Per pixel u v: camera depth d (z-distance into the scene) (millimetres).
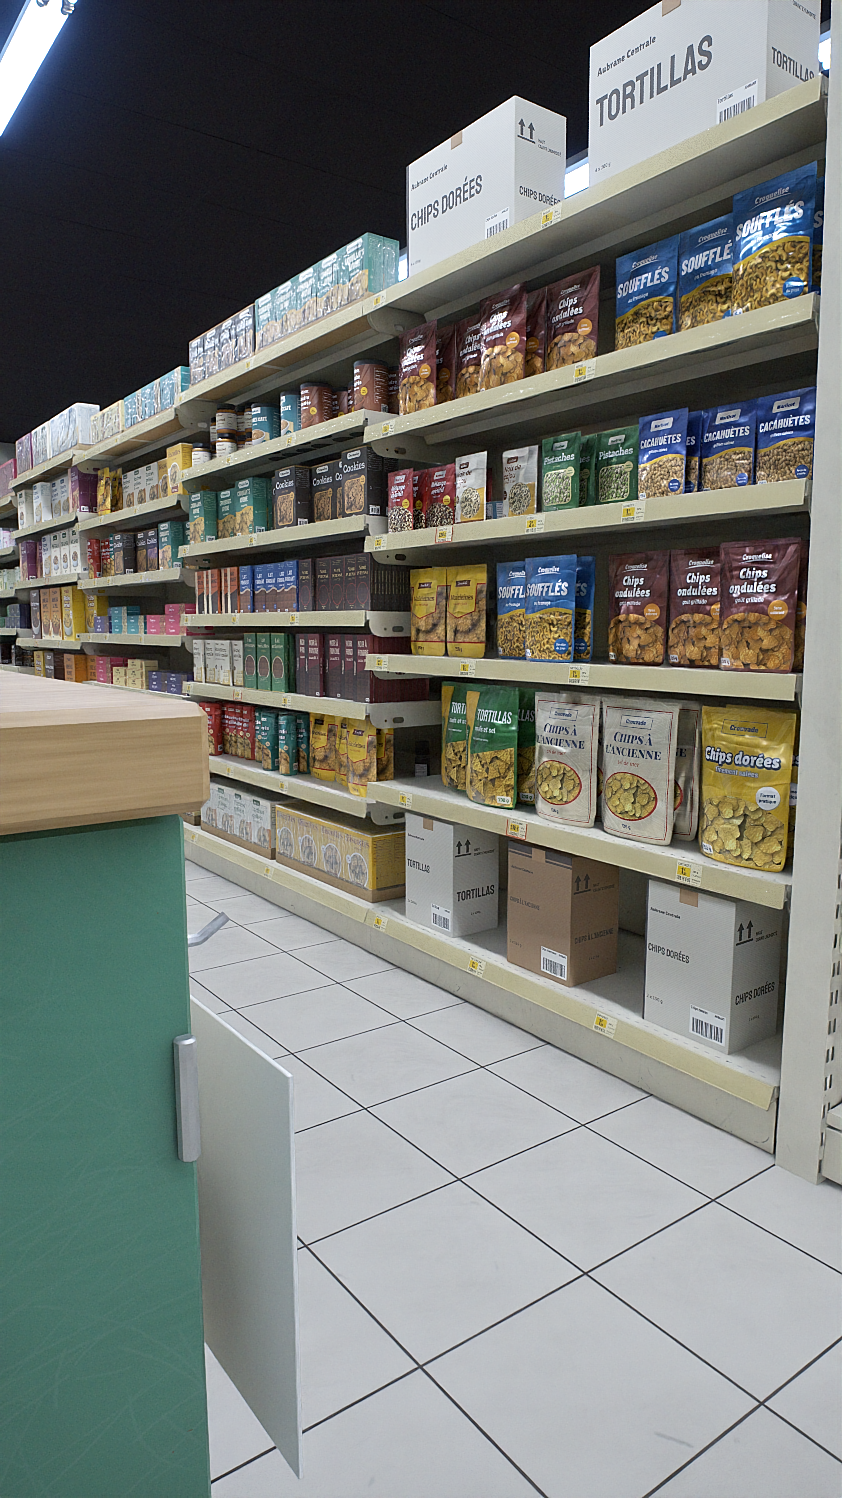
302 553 3781
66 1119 306
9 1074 293
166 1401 338
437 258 2311
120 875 308
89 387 8004
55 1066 302
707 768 1797
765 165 1745
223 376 3211
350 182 4278
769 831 1696
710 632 1823
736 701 2207
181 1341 339
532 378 2018
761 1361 1208
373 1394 1158
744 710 1741
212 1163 410
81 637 4725
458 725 2514
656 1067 1899
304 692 3037
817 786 1540
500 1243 1449
